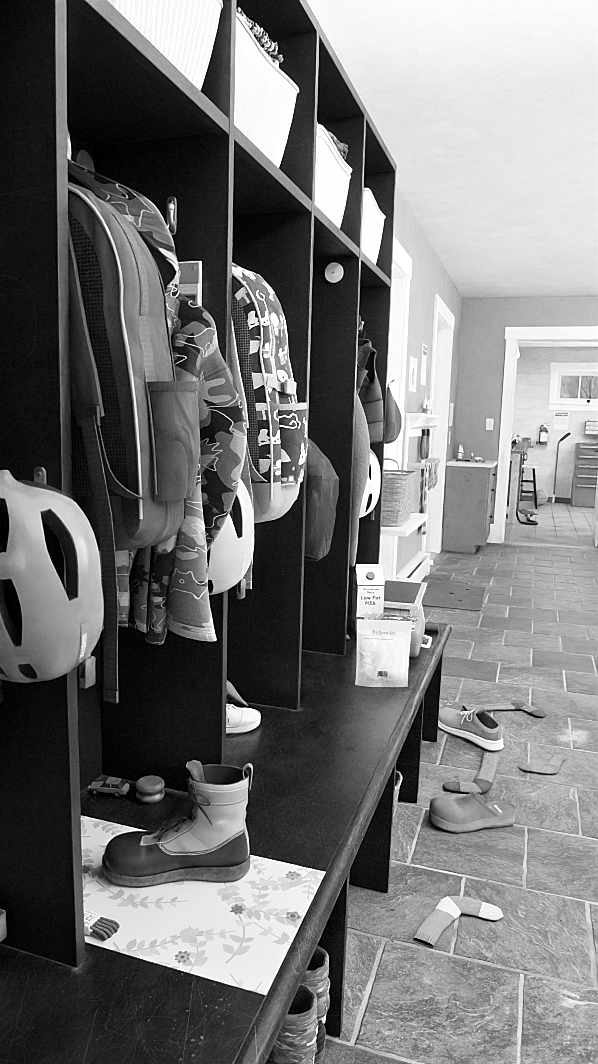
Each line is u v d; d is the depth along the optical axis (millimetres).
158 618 1168
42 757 910
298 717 1783
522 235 4721
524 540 7581
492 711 3017
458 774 2461
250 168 1374
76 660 824
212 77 1191
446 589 5201
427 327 5154
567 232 4607
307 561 2260
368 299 2547
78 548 786
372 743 1648
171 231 1228
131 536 900
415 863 1950
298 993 1239
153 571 1139
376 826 1801
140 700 1411
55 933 947
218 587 1244
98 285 835
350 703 1880
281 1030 1186
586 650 3873
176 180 1237
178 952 978
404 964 1577
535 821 2170
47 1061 801
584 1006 1466
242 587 1287
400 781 2175
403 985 1516
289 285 1677
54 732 898
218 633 1335
